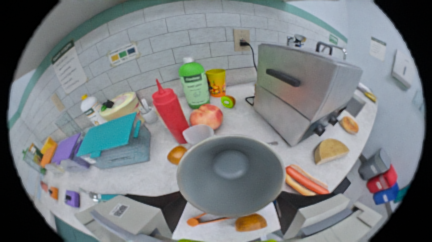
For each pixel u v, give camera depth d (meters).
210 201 0.088
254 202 0.080
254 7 0.296
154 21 0.262
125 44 0.284
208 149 0.103
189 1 0.234
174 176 0.235
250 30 0.391
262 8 0.302
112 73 0.340
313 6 0.258
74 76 0.240
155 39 0.320
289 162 0.233
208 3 0.258
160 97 0.197
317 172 0.192
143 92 0.452
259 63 0.263
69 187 0.132
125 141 0.197
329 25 0.369
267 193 0.080
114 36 0.236
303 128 0.203
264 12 0.320
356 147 0.200
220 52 0.445
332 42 0.500
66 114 0.310
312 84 0.150
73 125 0.365
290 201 0.053
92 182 0.188
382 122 0.402
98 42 0.216
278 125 0.286
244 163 0.147
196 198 0.085
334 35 0.445
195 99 0.399
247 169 0.140
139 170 0.246
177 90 0.506
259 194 0.086
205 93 0.402
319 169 0.197
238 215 0.071
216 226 0.138
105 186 0.190
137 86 0.431
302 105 0.190
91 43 0.199
